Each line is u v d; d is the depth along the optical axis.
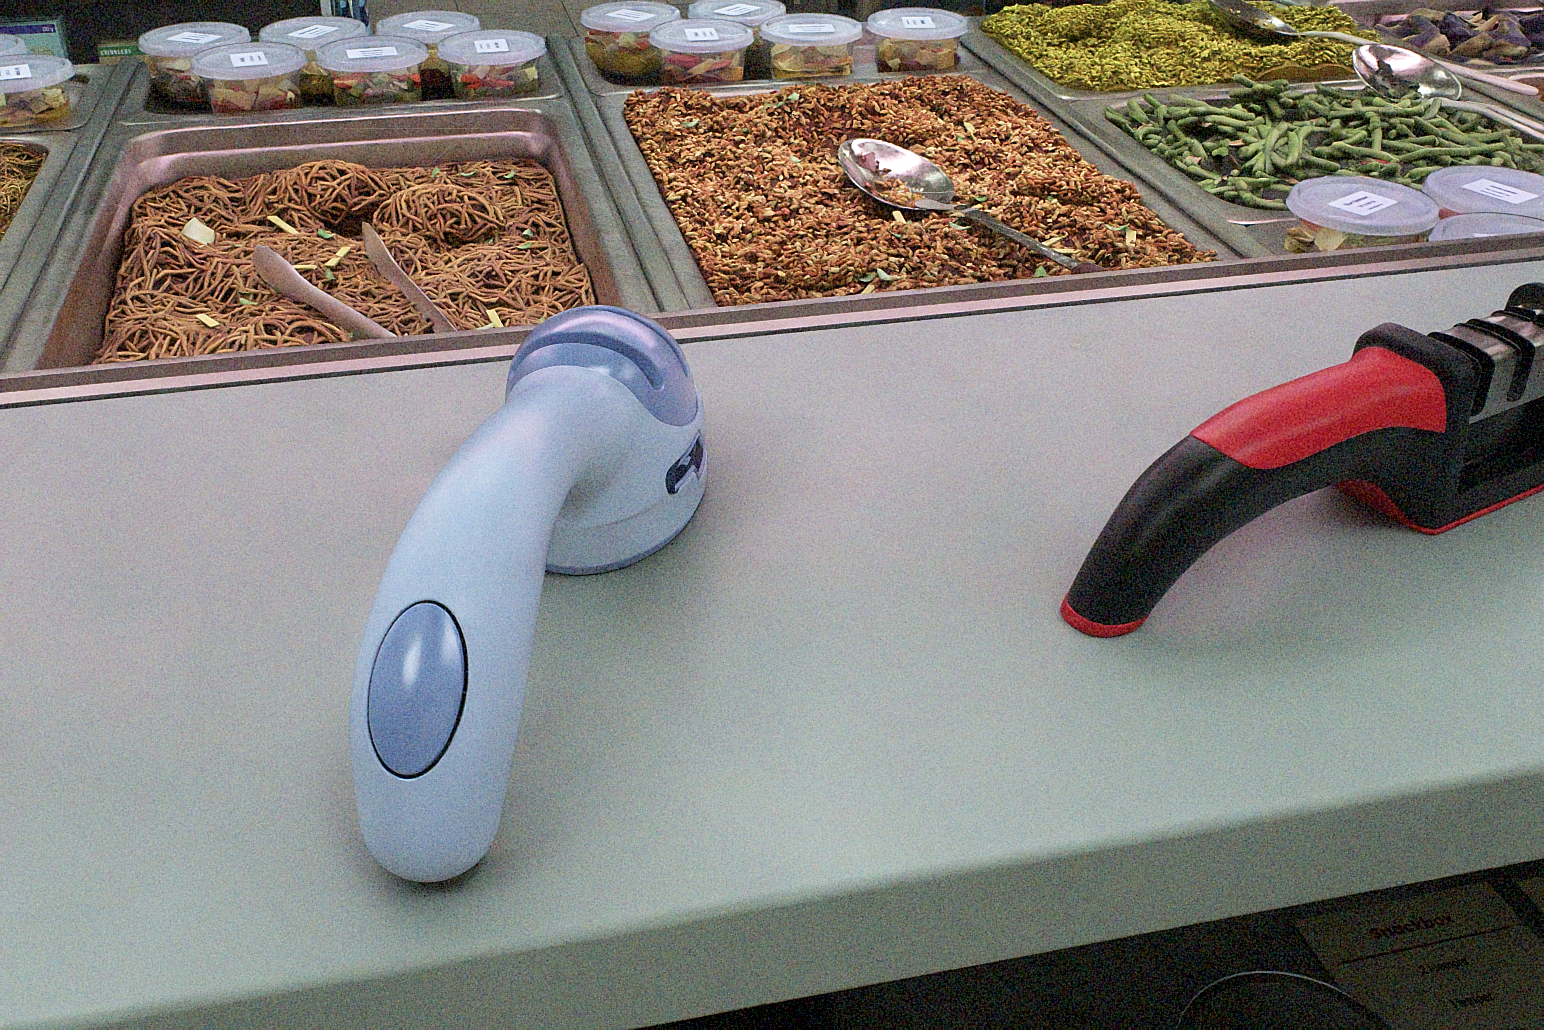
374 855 0.323
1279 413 0.415
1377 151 0.989
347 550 0.449
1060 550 0.450
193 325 0.849
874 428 0.516
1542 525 0.464
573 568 0.435
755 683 0.395
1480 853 0.381
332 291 0.886
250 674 0.397
